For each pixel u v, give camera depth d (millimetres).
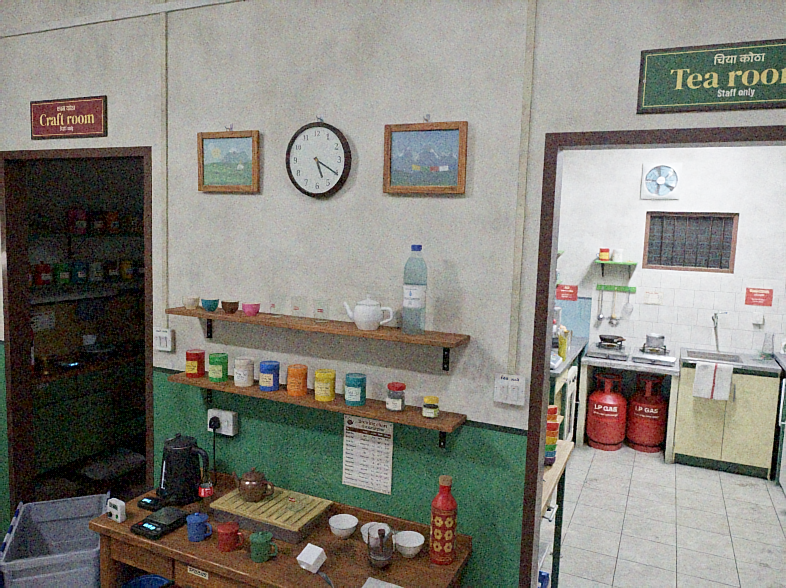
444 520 1900
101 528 2095
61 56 2672
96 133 2602
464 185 1921
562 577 3186
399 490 2135
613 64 1731
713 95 1622
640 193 5210
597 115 1760
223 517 2132
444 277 2000
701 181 5008
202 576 1947
